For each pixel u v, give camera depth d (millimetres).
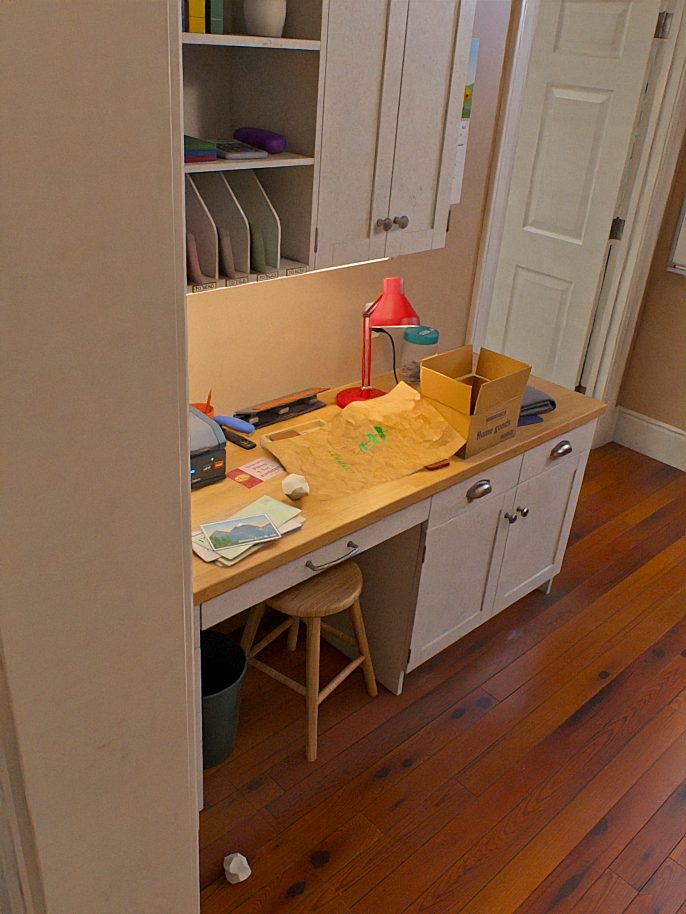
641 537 3242
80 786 537
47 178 365
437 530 2115
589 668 2537
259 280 1697
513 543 2463
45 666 476
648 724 2342
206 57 1733
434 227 2021
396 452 2058
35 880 550
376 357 2535
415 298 2553
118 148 382
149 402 453
